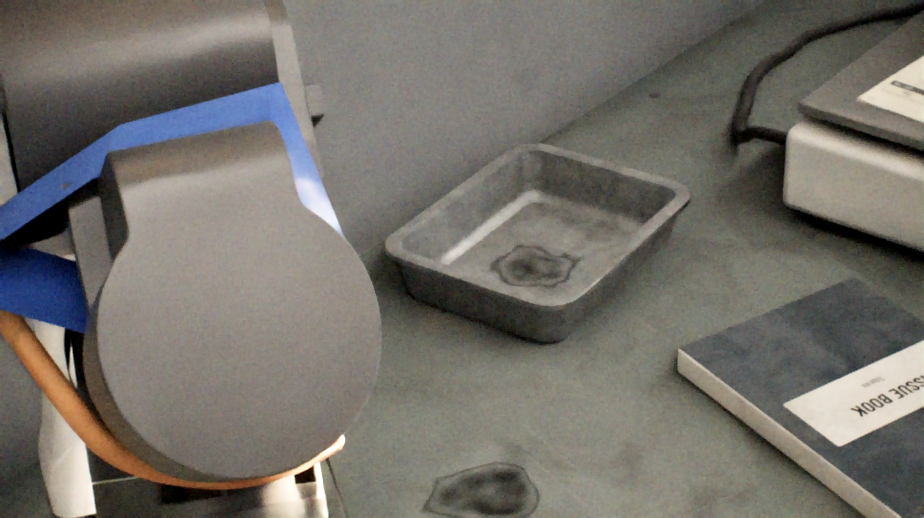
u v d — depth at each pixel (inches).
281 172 13.53
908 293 45.17
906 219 45.68
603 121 54.23
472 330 44.22
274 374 13.29
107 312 13.01
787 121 53.99
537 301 42.38
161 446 12.98
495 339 43.84
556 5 51.53
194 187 13.33
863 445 38.41
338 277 13.53
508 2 49.50
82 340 16.07
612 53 54.93
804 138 46.80
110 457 14.98
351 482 38.96
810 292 45.35
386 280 46.40
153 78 15.94
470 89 49.31
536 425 40.67
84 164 15.10
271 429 13.22
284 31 16.76
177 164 13.36
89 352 13.85
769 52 58.51
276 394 13.27
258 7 16.30
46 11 15.88
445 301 44.68
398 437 40.39
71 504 27.48
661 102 55.31
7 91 15.53
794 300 45.04
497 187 48.49
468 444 40.10
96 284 14.73
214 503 15.52
